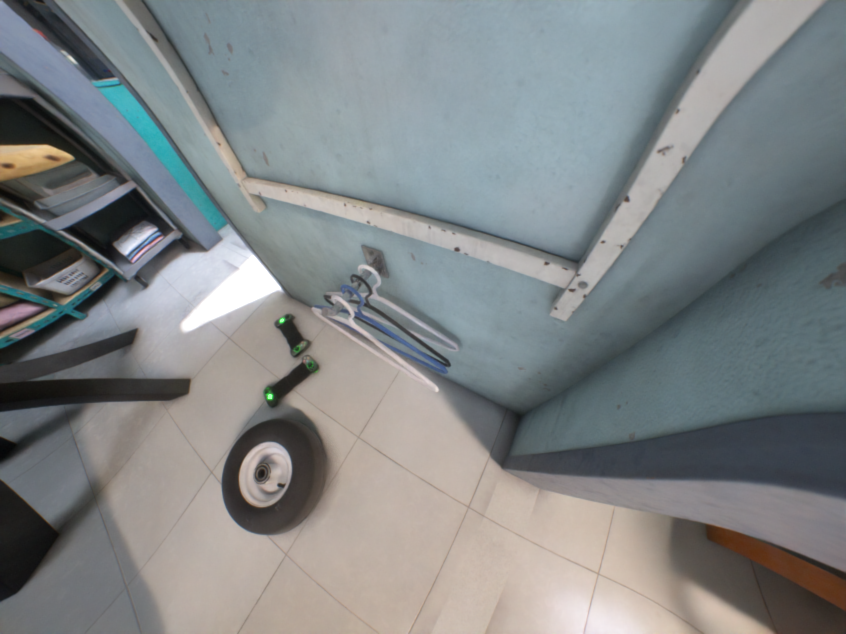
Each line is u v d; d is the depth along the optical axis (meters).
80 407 0.820
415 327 0.613
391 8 0.147
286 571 0.537
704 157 0.128
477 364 0.598
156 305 1.140
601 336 0.311
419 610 0.487
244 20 0.194
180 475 0.674
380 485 0.658
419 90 0.191
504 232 0.268
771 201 0.123
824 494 0.080
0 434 0.774
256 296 1.104
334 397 0.812
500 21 0.130
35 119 0.975
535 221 0.239
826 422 0.084
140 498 0.627
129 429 0.762
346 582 0.526
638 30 0.104
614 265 0.228
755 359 0.124
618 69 0.121
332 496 0.646
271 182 0.407
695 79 0.096
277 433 0.635
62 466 0.688
